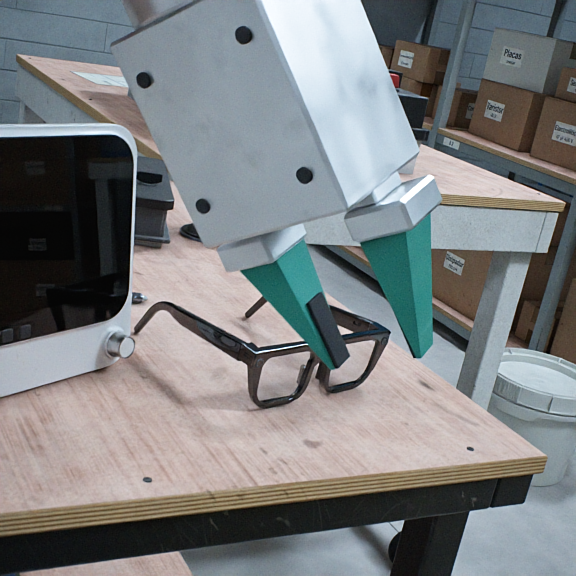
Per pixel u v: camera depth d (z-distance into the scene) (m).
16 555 0.520
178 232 1.081
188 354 0.751
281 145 0.324
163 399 0.667
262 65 0.313
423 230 0.351
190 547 0.575
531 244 1.646
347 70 0.335
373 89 0.347
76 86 1.877
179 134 0.346
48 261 0.623
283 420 0.670
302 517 0.608
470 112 3.450
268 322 0.854
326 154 0.317
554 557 2.062
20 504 0.513
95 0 3.989
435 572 0.737
